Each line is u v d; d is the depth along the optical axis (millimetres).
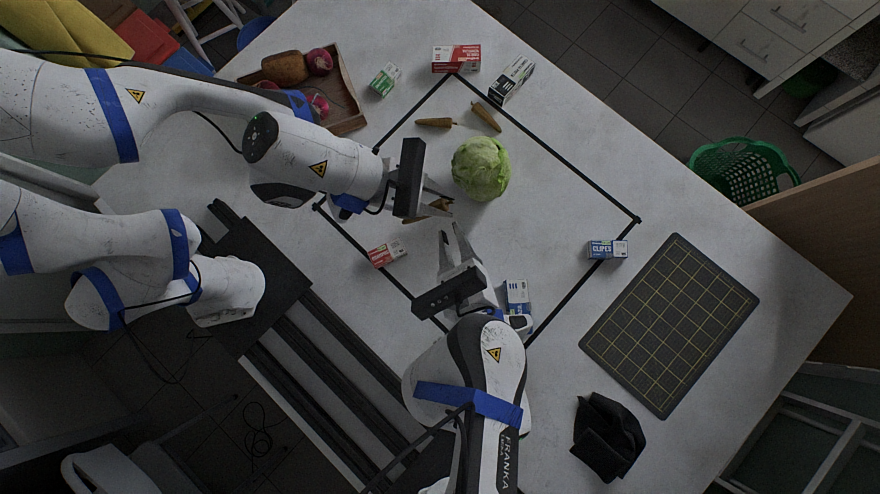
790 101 1848
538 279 1008
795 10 1477
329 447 952
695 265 999
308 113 544
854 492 1066
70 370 1626
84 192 1238
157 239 613
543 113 1093
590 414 927
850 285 1086
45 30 940
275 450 1636
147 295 642
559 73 1114
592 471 921
